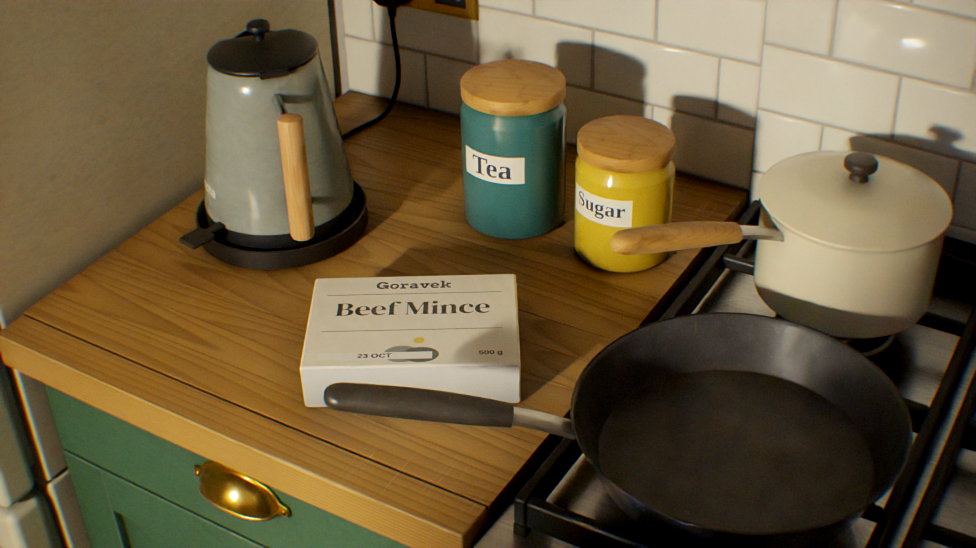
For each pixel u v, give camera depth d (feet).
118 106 4.310
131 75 4.321
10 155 3.936
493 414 3.223
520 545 3.288
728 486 3.237
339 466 3.478
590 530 3.159
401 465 3.478
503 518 3.371
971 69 3.958
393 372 3.612
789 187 3.776
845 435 3.385
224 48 4.123
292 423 3.631
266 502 3.838
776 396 3.530
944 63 3.997
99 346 3.957
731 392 3.550
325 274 4.258
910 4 3.962
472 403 3.228
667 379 3.605
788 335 3.570
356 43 5.261
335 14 5.276
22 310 4.175
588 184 4.089
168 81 4.498
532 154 4.212
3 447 4.261
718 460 3.320
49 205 4.154
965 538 3.069
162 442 4.043
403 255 4.343
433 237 4.434
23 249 4.103
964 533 3.261
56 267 4.265
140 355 3.907
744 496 3.205
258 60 4.032
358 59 5.300
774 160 4.527
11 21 3.775
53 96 4.028
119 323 4.050
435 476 3.439
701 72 4.499
